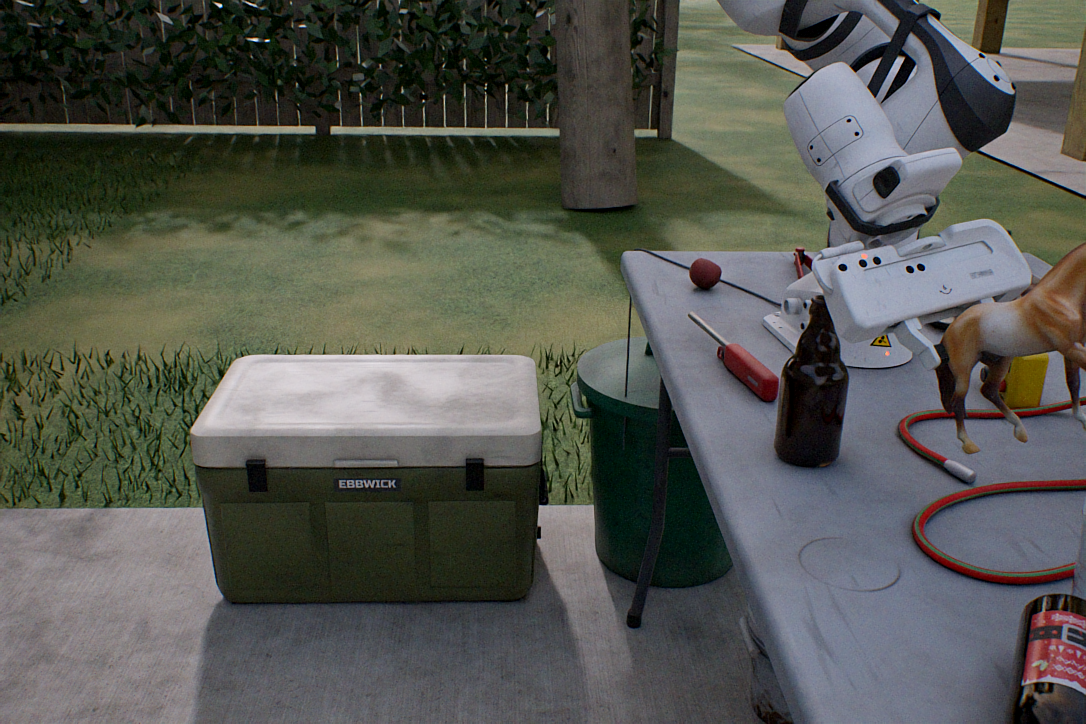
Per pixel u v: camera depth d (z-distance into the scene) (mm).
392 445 1972
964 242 983
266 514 2021
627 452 2103
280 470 1986
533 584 2211
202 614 2094
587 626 2077
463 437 1973
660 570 2183
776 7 1092
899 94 1047
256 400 2098
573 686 1908
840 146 996
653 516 1989
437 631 2054
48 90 7253
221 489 1994
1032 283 1637
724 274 1765
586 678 1929
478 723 1813
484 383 2198
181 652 1981
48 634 2026
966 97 990
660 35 7277
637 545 2176
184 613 2096
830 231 1383
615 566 2241
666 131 7399
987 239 990
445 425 1994
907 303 939
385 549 2064
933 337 1492
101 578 2206
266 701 1857
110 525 2406
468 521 2046
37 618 2073
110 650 1984
